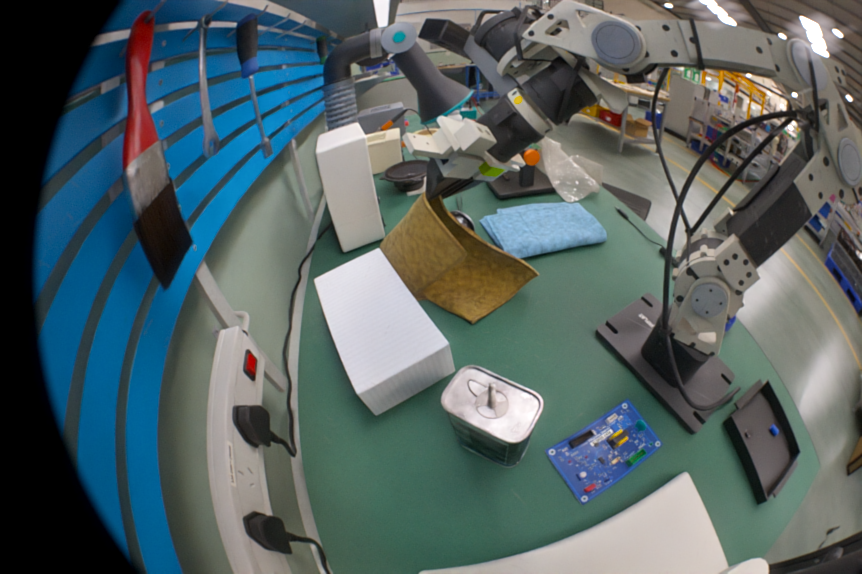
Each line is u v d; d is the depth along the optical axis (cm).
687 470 23.5
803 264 179.0
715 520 16.7
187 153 12.0
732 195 272.5
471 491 24.3
